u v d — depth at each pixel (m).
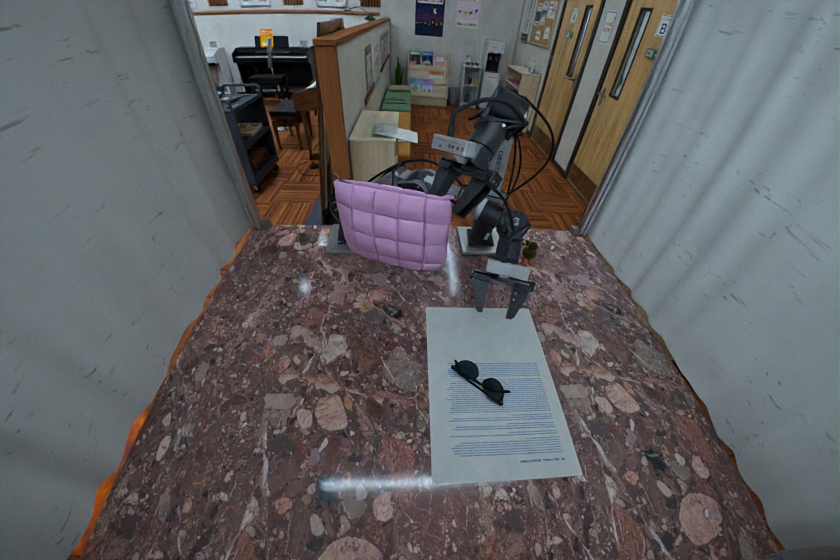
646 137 0.811
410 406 0.609
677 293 0.720
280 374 0.639
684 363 0.692
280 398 0.601
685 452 0.559
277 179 3.058
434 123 4.748
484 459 0.543
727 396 0.584
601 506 0.491
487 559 0.434
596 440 0.576
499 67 5.167
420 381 0.651
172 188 0.639
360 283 0.854
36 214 0.361
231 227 0.912
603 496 0.502
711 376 0.622
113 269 0.496
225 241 0.857
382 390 0.630
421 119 4.863
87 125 0.429
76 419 0.415
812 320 0.428
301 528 0.448
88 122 0.431
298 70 5.249
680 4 0.612
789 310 0.467
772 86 0.468
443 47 5.165
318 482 0.499
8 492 0.306
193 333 0.694
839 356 0.378
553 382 0.667
